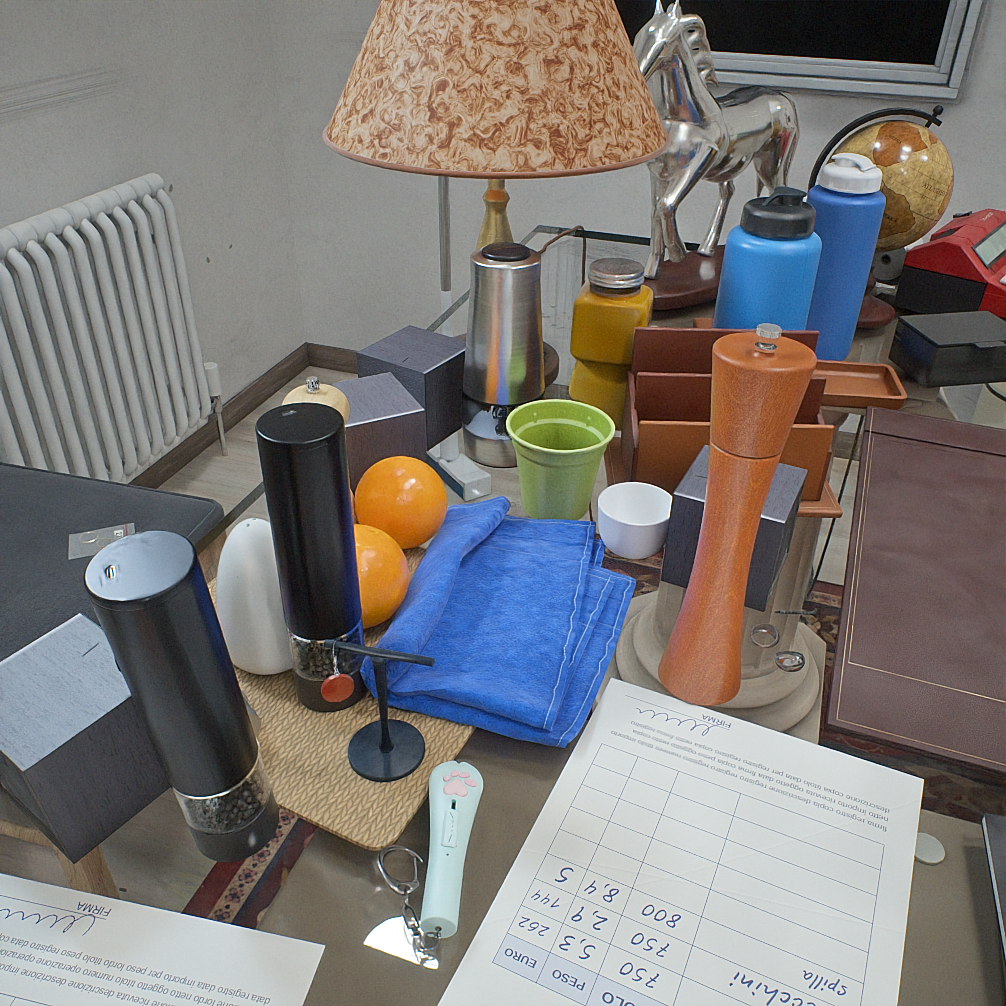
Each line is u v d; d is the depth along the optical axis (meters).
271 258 2.547
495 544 0.763
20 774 0.495
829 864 0.533
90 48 1.801
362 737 0.597
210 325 2.344
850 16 1.902
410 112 0.798
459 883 0.504
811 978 0.477
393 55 0.808
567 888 0.518
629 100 0.835
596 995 0.468
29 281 1.613
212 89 2.170
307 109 2.415
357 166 2.452
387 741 0.584
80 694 0.516
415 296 2.602
